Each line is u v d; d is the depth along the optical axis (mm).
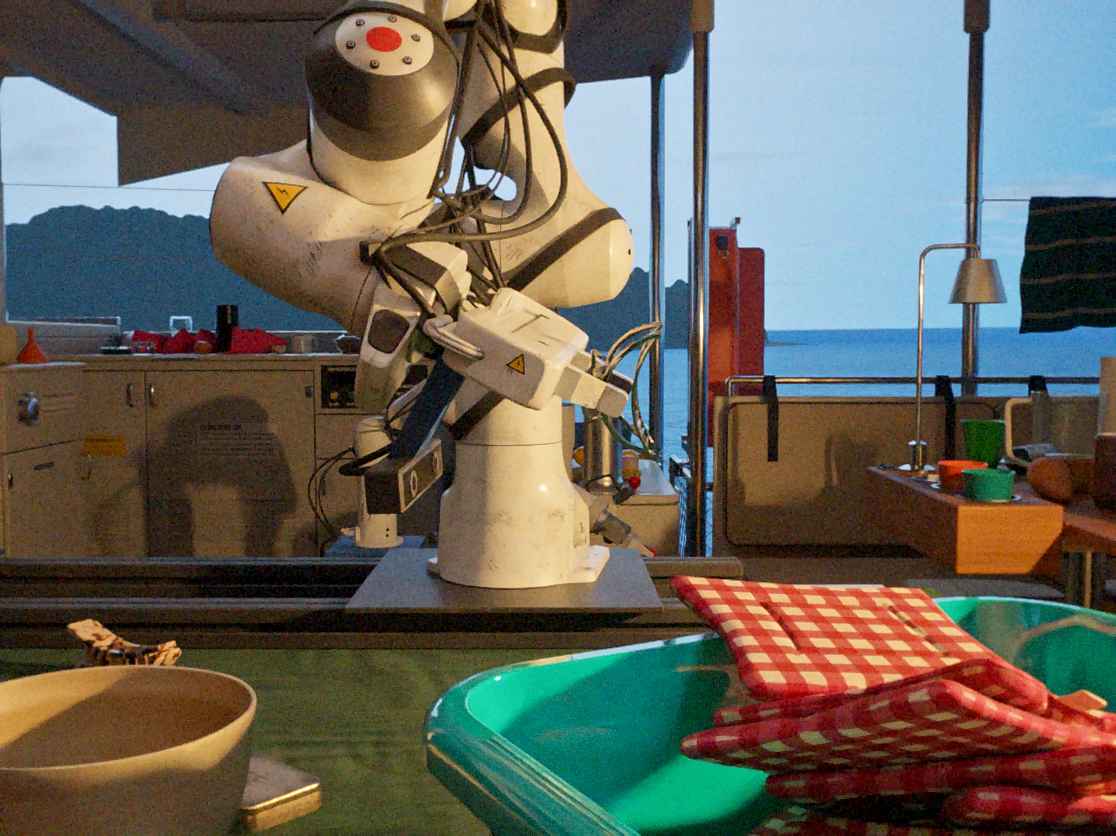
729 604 555
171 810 498
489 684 484
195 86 4533
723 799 543
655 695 531
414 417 789
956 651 527
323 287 756
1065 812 430
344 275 749
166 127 4977
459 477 1132
